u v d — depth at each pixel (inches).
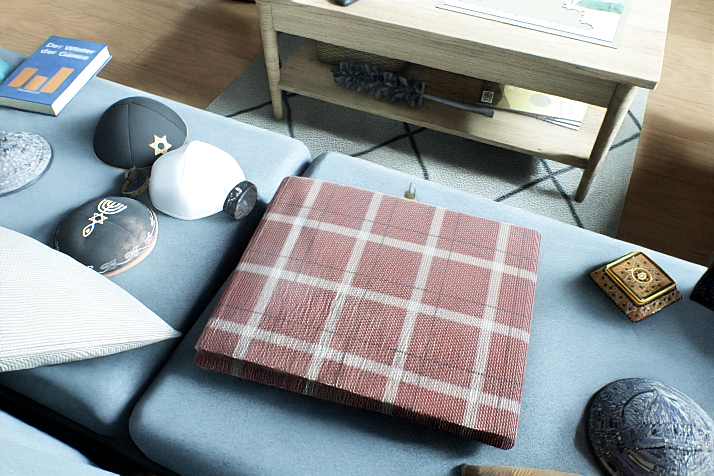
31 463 18.50
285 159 42.46
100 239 35.41
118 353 32.41
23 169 40.28
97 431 32.50
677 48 81.10
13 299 22.86
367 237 34.83
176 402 30.62
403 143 68.37
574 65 50.24
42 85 45.76
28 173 40.46
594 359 32.21
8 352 21.64
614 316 33.95
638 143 68.75
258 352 30.20
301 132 69.61
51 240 37.47
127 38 82.51
